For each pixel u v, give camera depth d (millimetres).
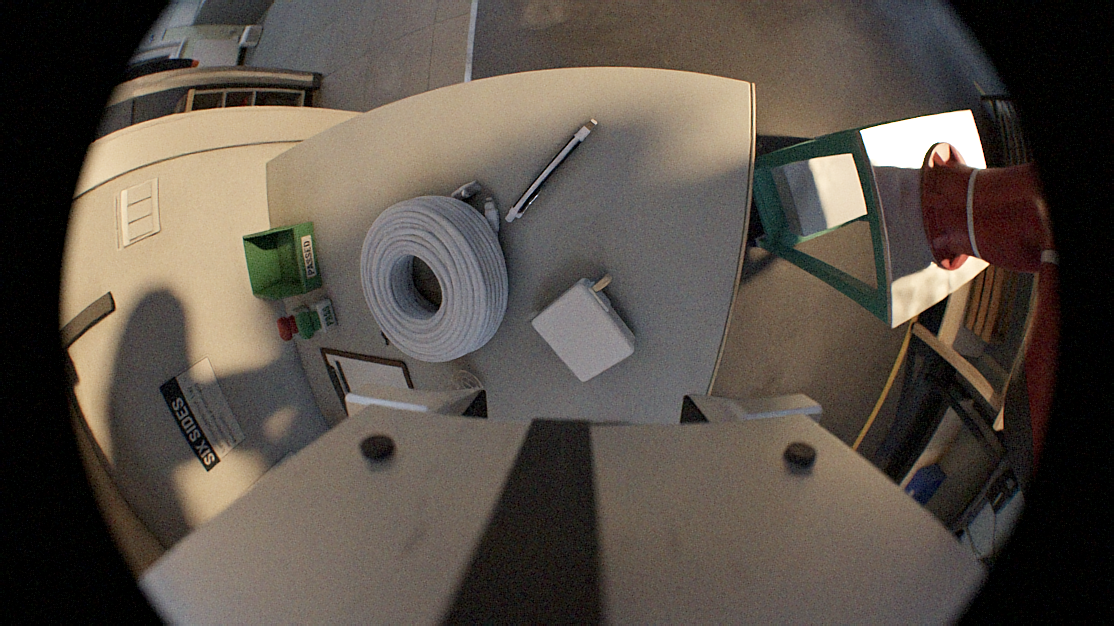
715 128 205
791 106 733
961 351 553
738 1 600
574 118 232
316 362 482
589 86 217
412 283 321
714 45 727
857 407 1048
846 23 439
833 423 1117
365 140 285
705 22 692
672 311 275
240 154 285
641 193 243
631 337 279
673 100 205
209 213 257
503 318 324
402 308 296
